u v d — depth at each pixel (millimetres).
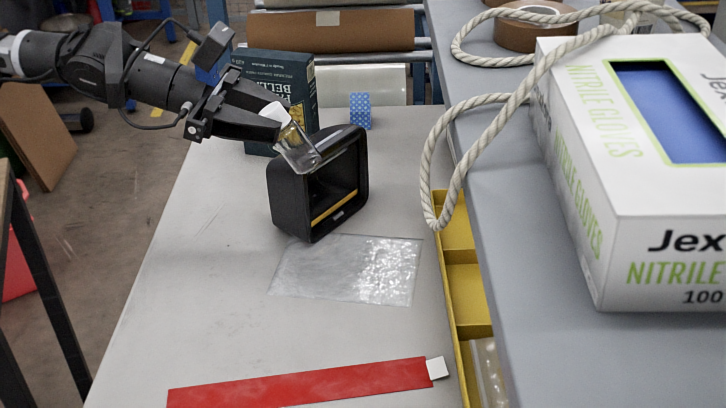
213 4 1308
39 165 2809
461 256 967
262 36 1492
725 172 375
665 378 345
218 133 789
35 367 2062
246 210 1110
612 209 355
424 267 980
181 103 795
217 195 1148
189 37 764
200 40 765
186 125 756
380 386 805
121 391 814
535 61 547
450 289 933
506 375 368
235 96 834
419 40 1579
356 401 790
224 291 952
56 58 794
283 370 832
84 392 1643
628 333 371
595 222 386
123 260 2463
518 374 350
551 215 460
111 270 2420
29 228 1375
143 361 852
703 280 369
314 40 1495
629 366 352
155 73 788
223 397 800
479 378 806
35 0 3886
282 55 1137
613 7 616
